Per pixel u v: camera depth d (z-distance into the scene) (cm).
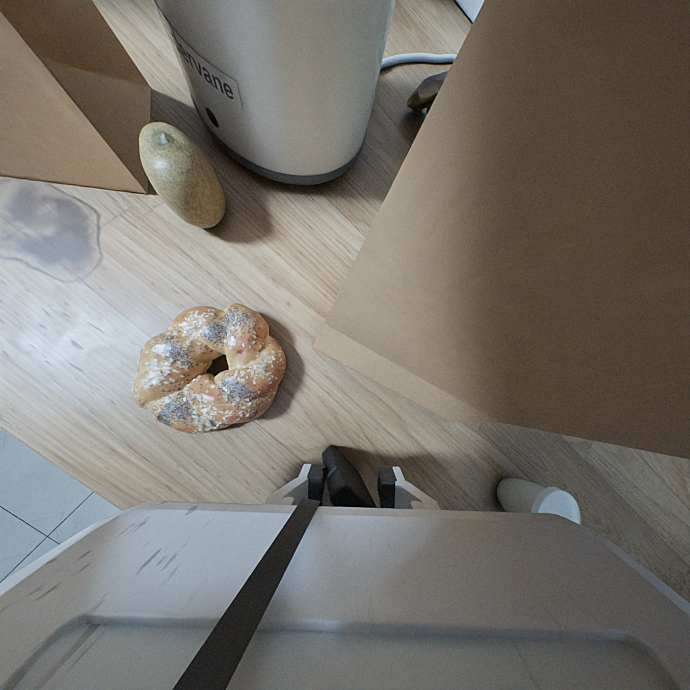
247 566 6.1
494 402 11.1
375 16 10.2
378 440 17.3
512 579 6.0
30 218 13.2
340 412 16.7
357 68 11.5
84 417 12.9
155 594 5.4
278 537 6.7
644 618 5.2
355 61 11.2
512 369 6.8
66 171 13.1
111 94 13.5
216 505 8.5
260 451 15.1
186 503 8.5
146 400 12.0
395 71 21.4
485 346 6.2
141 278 14.4
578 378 5.6
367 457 16.9
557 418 9.4
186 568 6.0
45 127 11.1
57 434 12.6
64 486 74.9
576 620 5.1
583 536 7.4
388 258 5.1
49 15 10.6
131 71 14.2
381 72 21.0
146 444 13.5
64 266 13.4
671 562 24.2
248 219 16.5
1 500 70.8
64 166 12.8
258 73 10.5
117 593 5.4
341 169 17.1
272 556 5.9
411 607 5.3
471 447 19.3
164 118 15.7
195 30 9.8
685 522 25.4
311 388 16.4
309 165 15.4
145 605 5.1
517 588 5.7
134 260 14.4
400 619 5.0
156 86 15.8
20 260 12.9
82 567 5.9
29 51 8.7
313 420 16.2
